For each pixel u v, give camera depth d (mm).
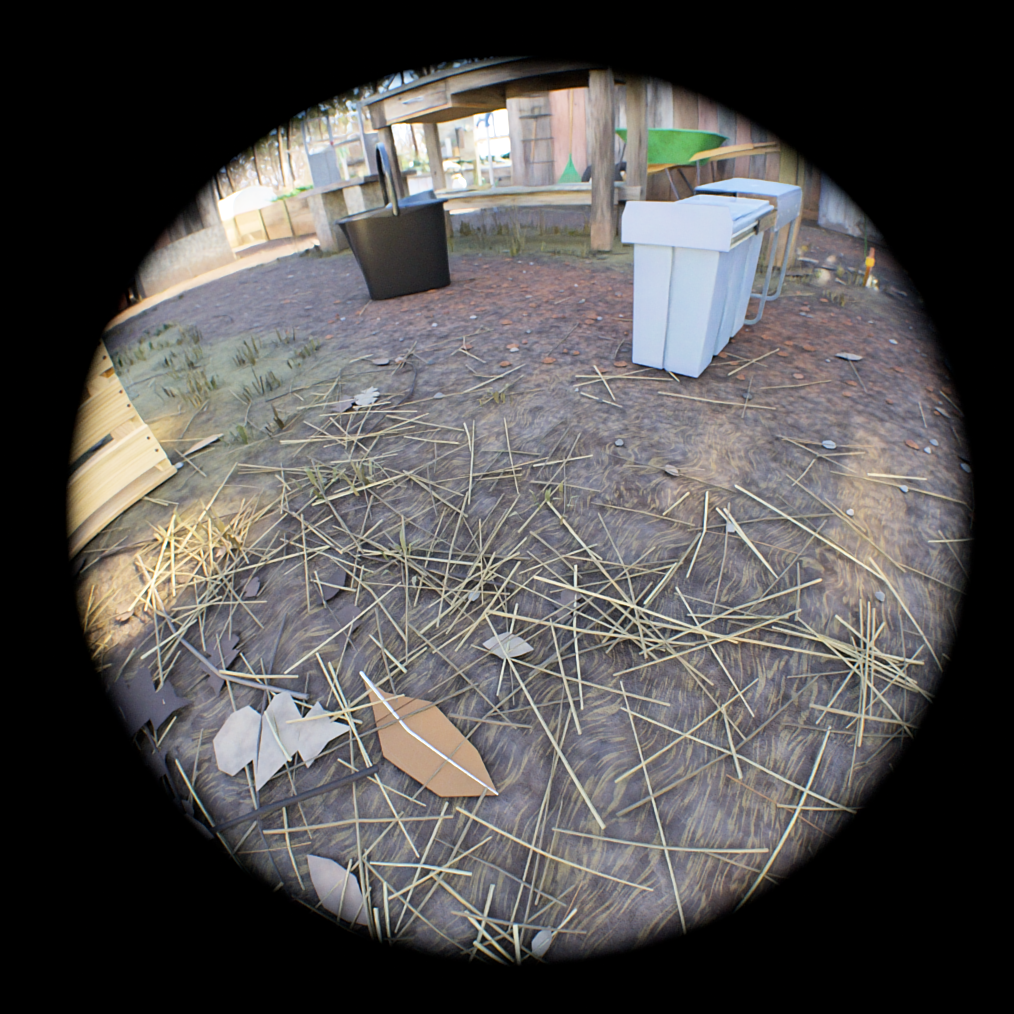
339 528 444
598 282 1217
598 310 994
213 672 328
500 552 416
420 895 211
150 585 409
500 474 506
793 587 354
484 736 284
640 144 1532
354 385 768
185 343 1240
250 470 577
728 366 706
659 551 401
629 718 286
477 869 222
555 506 463
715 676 302
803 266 1366
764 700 283
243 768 271
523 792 255
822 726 262
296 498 516
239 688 321
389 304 1221
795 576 363
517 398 666
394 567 413
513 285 1261
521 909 204
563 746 275
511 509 464
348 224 1114
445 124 4991
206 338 1236
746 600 350
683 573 378
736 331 774
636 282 622
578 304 1045
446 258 1274
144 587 414
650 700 288
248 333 1186
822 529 402
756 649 314
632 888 207
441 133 5018
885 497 428
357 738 281
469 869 222
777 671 298
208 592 392
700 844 221
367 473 542
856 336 807
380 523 452
